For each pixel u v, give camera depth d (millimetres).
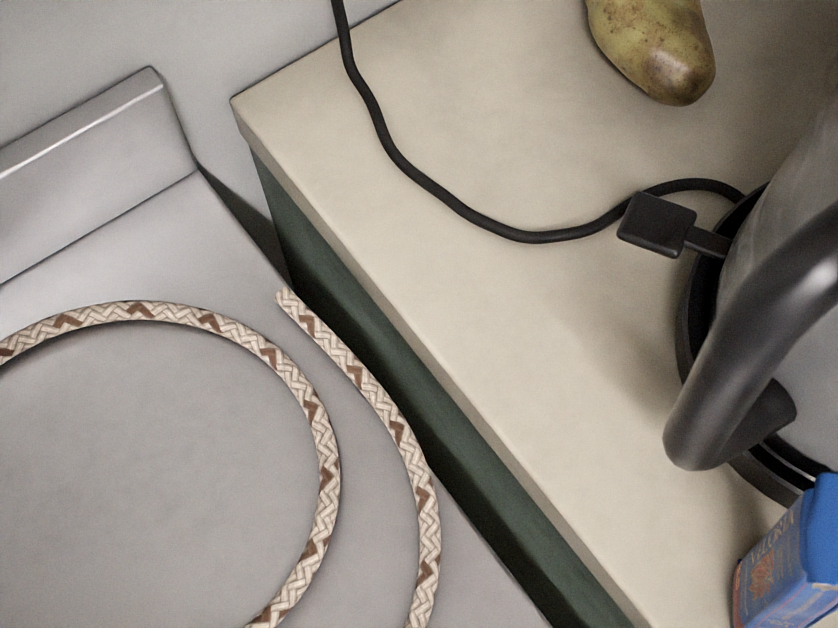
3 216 539
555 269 552
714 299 513
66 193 552
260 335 556
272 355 550
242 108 588
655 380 530
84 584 522
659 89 554
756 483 505
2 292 576
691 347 511
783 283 325
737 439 445
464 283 550
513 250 556
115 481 539
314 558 515
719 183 560
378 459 540
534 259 554
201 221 588
